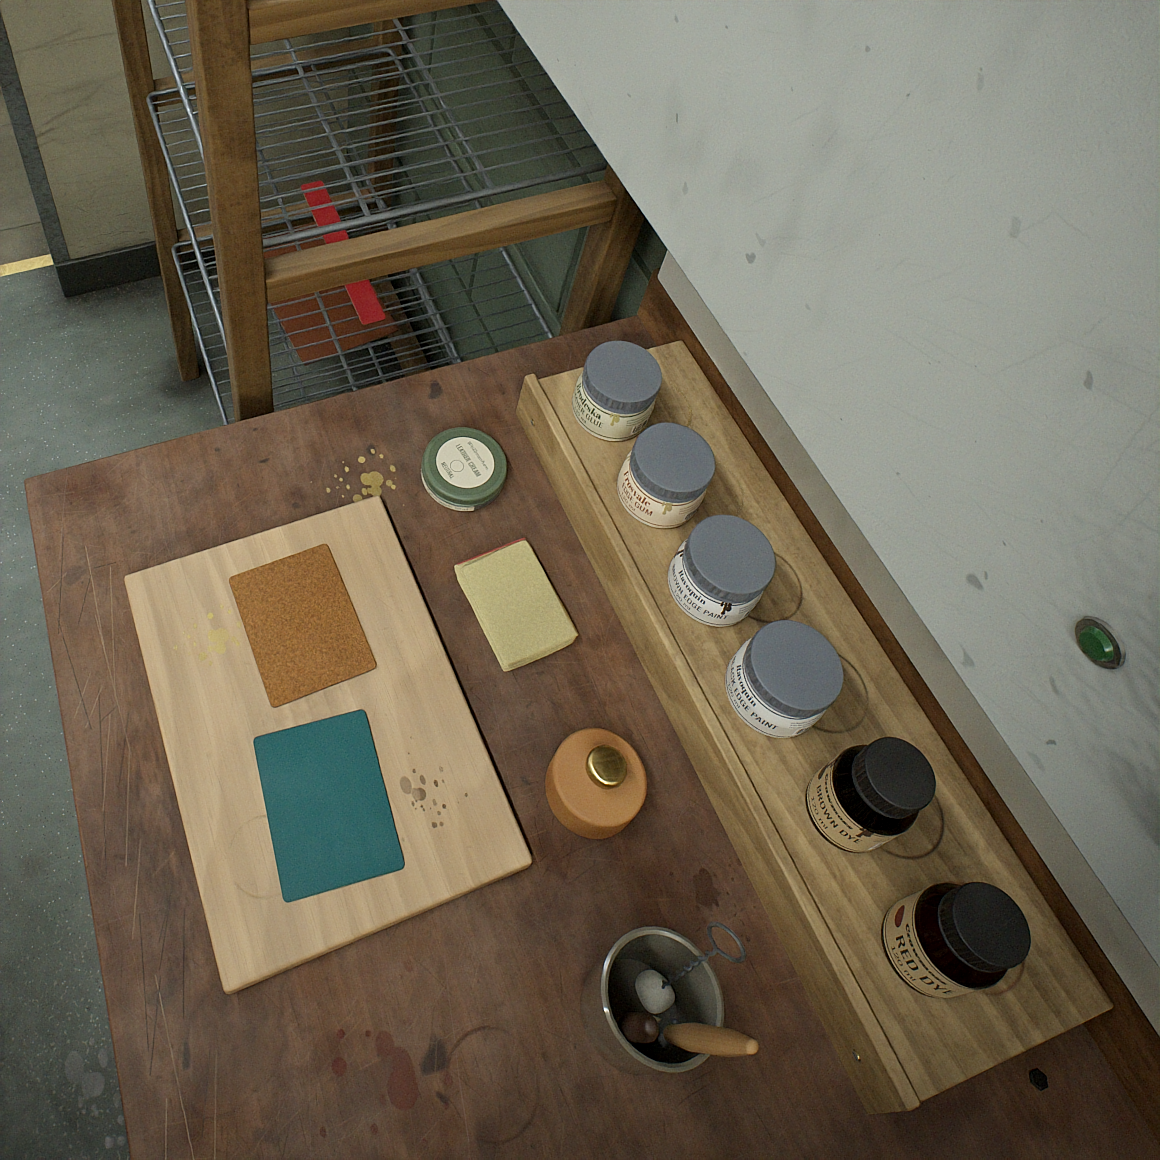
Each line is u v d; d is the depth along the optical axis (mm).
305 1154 647
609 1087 672
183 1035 683
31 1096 1358
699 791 784
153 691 804
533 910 733
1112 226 235
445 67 1487
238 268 878
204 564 868
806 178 331
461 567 873
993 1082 679
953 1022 657
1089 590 265
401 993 701
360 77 1919
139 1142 649
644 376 883
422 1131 656
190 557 872
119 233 2102
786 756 754
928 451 308
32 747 1623
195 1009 692
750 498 883
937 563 315
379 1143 652
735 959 611
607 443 912
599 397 876
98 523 906
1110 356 243
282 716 794
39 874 1516
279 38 720
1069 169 242
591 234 1056
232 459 949
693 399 943
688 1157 652
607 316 1132
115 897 731
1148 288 231
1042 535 275
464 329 1685
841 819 688
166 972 704
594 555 882
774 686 725
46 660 1707
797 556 851
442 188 1626
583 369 961
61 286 2147
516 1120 661
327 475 941
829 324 337
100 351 2092
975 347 281
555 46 474
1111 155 232
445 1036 687
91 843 751
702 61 369
